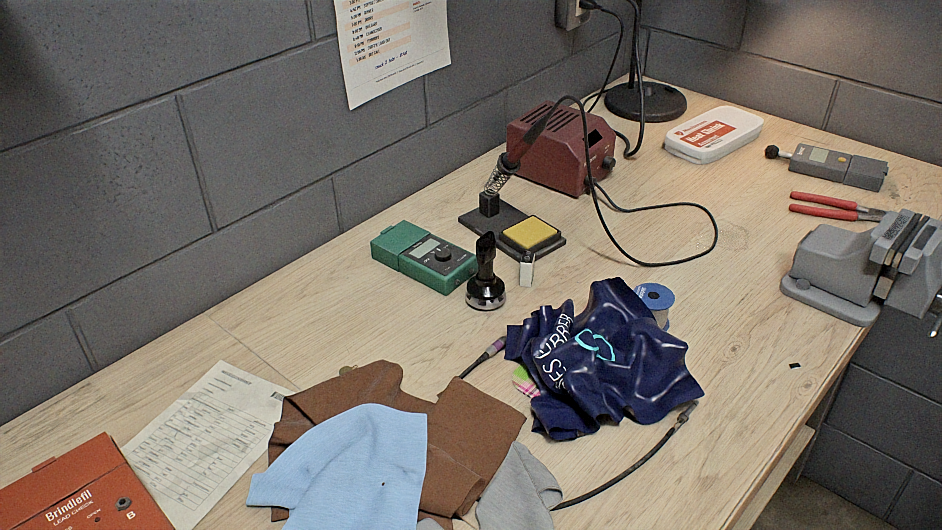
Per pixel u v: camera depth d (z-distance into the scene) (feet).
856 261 3.171
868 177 4.074
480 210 3.885
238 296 3.440
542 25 4.417
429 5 3.637
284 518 2.492
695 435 2.767
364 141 3.694
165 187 2.960
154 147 2.853
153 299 3.136
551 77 4.718
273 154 3.299
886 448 5.488
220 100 2.986
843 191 4.109
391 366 2.907
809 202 4.024
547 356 2.816
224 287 3.402
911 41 4.122
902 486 5.550
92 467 2.536
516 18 4.203
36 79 2.437
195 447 2.739
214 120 3.003
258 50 3.023
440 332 3.231
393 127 3.810
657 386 2.875
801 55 4.565
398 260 3.530
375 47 3.486
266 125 3.206
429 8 3.646
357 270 3.587
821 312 3.309
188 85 2.853
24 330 2.761
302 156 3.431
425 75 3.831
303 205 3.562
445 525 2.464
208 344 3.185
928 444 5.235
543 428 2.775
